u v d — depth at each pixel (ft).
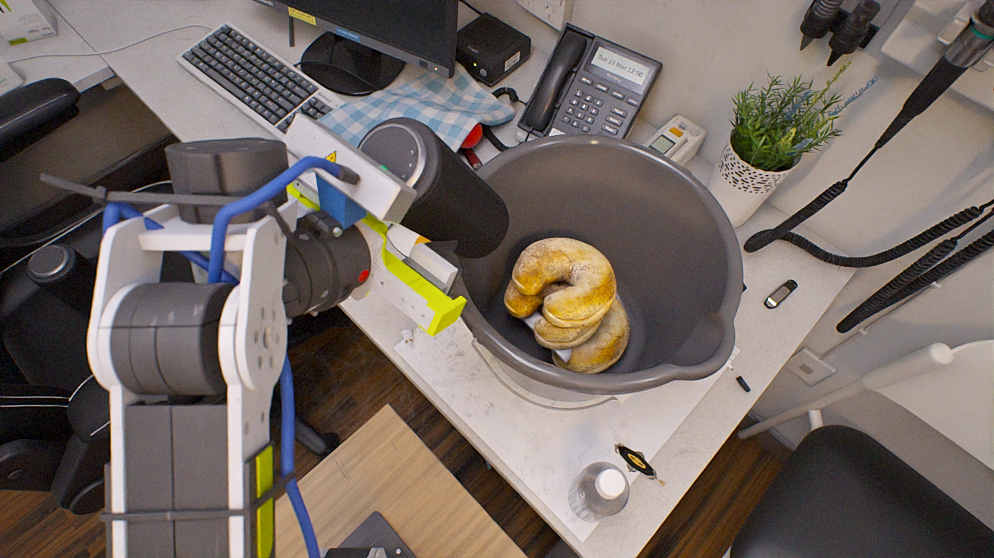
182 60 3.516
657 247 2.477
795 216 2.603
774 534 3.065
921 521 3.093
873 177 2.633
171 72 3.542
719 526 4.519
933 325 2.904
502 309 2.750
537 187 2.433
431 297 1.263
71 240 3.518
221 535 0.839
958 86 1.991
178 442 0.833
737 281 1.961
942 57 1.850
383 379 5.045
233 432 0.829
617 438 2.471
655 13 2.928
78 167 5.524
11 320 3.329
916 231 2.648
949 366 2.630
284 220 0.956
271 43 3.706
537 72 3.644
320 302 1.180
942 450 3.411
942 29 1.902
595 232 2.679
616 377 1.774
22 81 3.424
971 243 2.498
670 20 2.890
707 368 1.797
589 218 2.619
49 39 3.660
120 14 3.806
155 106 3.392
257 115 3.302
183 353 0.798
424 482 2.499
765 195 2.766
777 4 2.452
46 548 4.297
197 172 0.893
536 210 2.549
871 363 3.382
